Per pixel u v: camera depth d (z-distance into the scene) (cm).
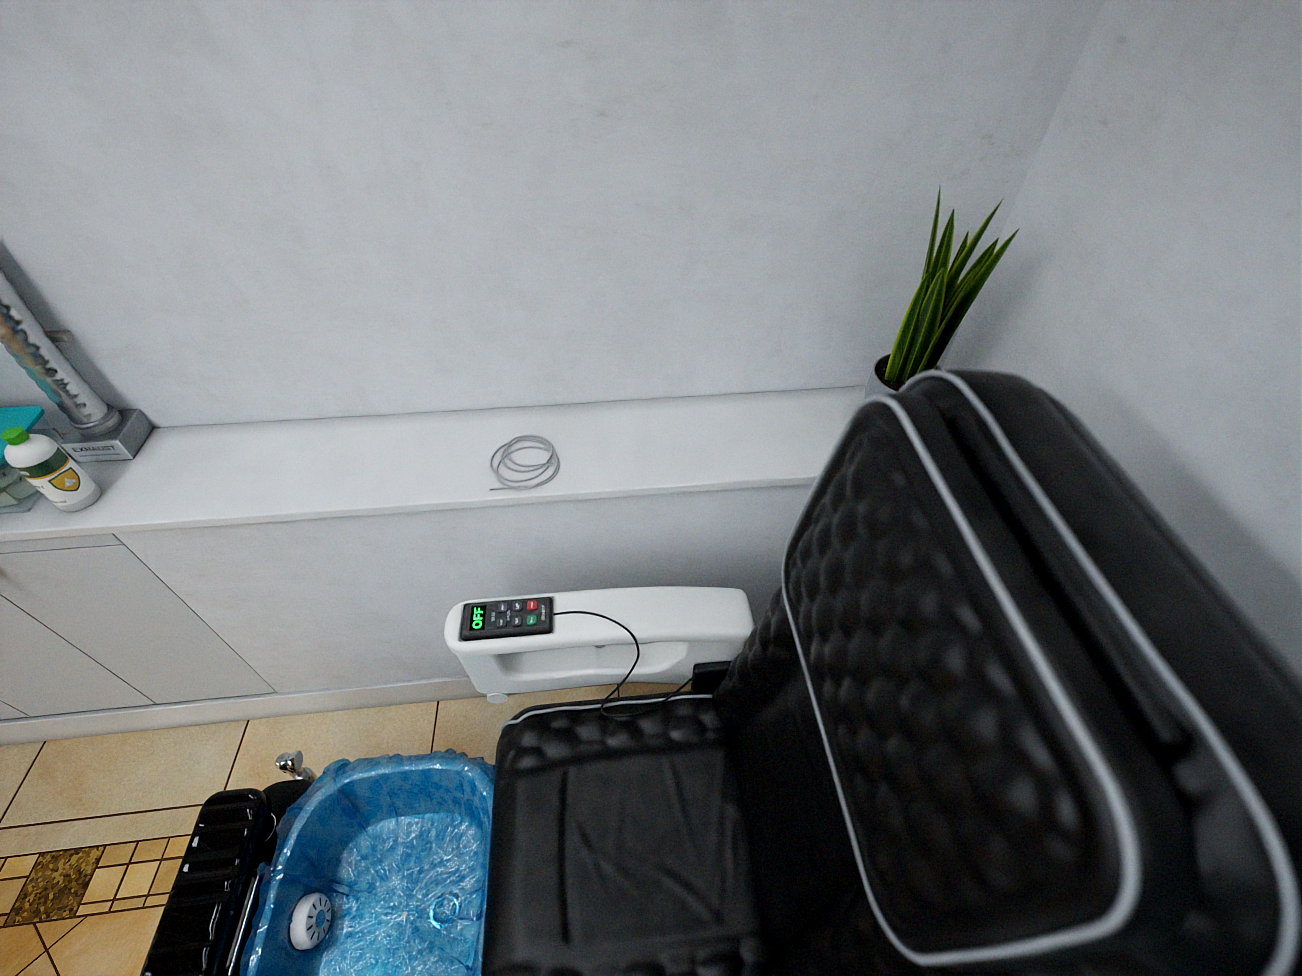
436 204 107.6
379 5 87.6
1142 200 91.3
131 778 173.1
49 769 174.8
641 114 100.5
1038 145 110.5
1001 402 62.4
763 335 134.1
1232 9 78.0
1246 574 80.3
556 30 91.4
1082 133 101.3
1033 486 54.8
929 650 53.6
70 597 135.3
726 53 95.6
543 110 98.7
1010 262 120.0
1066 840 42.0
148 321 118.5
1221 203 80.3
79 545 123.7
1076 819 41.5
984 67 100.6
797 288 126.5
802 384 145.3
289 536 127.8
